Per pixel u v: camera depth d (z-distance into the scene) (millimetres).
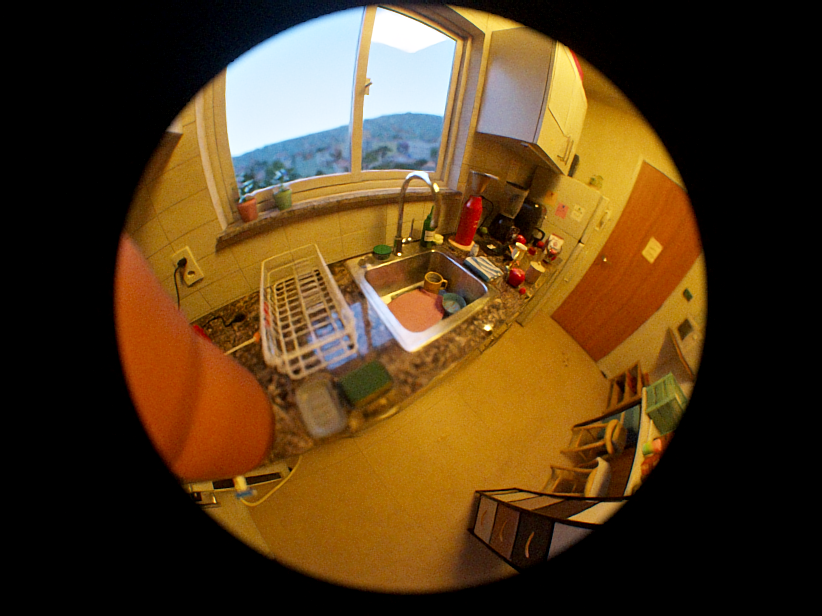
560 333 1685
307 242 553
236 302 467
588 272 1296
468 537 415
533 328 1705
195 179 179
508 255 907
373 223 672
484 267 754
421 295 817
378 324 496
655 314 672
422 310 762
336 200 496
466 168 722
